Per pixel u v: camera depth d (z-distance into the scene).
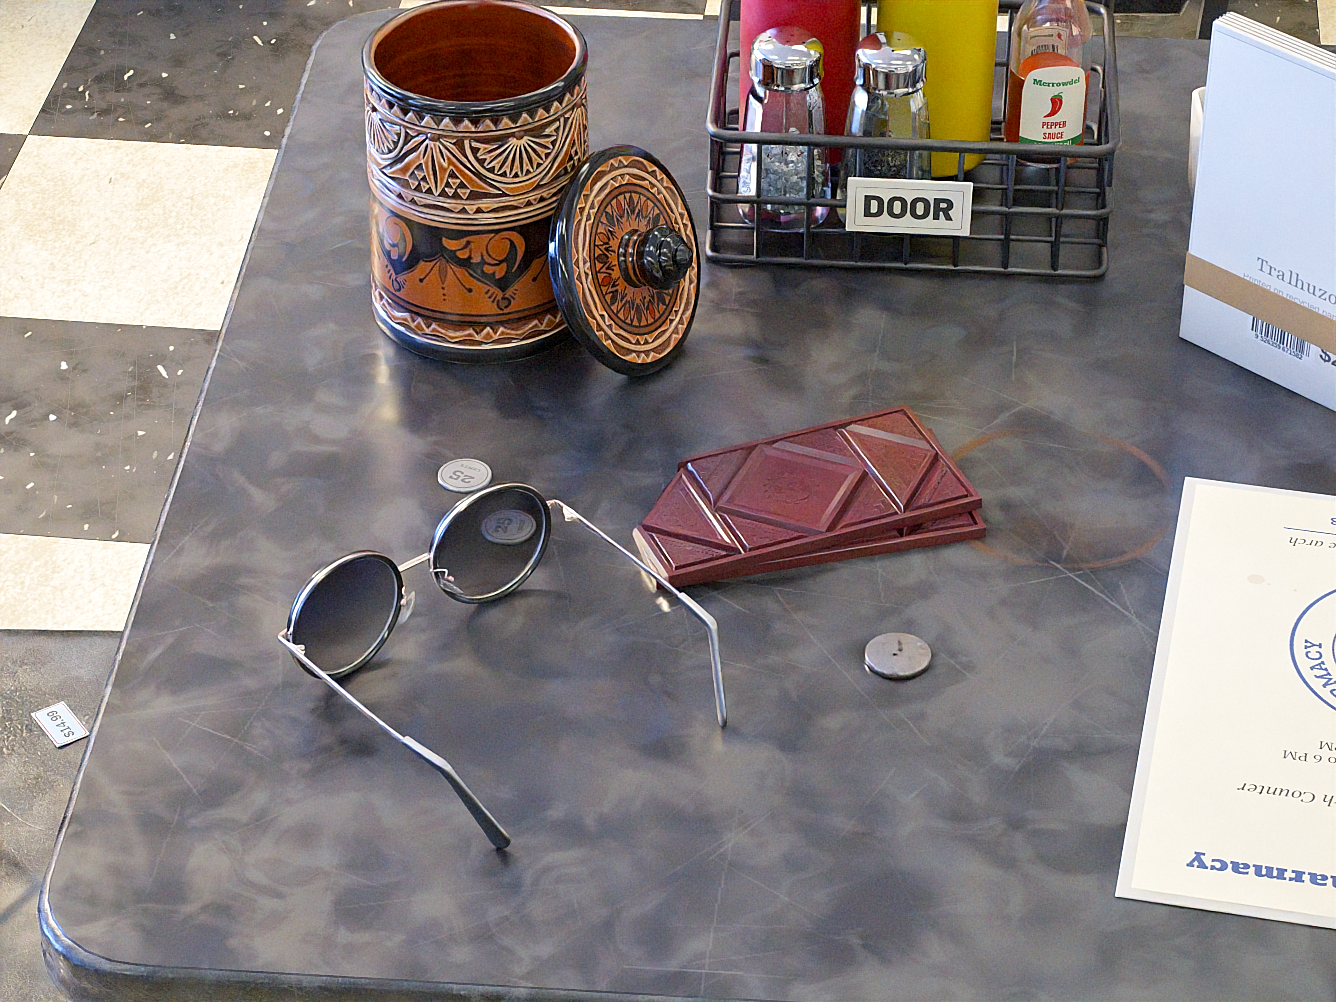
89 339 2.972
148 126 3.261
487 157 1.559
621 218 1.595
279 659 1.449
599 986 1.294
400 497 1.540
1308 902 1.328
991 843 1.358
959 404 1.599
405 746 1.351
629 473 1.555
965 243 1.710
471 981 1.296
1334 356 1.579
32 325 2.989
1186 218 1.730
